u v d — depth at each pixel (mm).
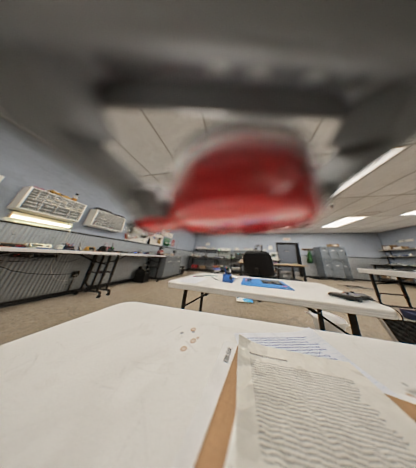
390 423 127
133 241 2734
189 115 1134
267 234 5808
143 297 1697
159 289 2135
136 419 123
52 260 1546
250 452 104
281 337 266
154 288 2186
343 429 120
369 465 100
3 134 1225
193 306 1464
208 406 136
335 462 100
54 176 1564
